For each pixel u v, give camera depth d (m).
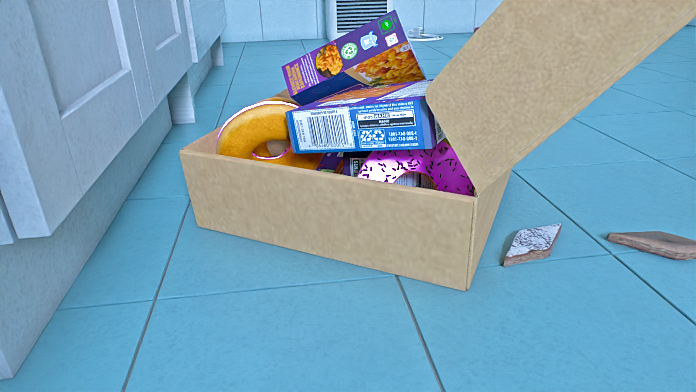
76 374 0.317
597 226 0.479
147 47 0.516
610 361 0.318
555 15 0.276
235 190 0.446
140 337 0.349
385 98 0.384
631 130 0.747
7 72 0.247
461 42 1.620
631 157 0.645
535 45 0.288
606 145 0.689
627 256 0.430
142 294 0.394
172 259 0.441
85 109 0.342
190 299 0.387
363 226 0.400
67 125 0.312
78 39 0.358
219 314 0.370
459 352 0.328
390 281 0.403
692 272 0.406
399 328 0.351
